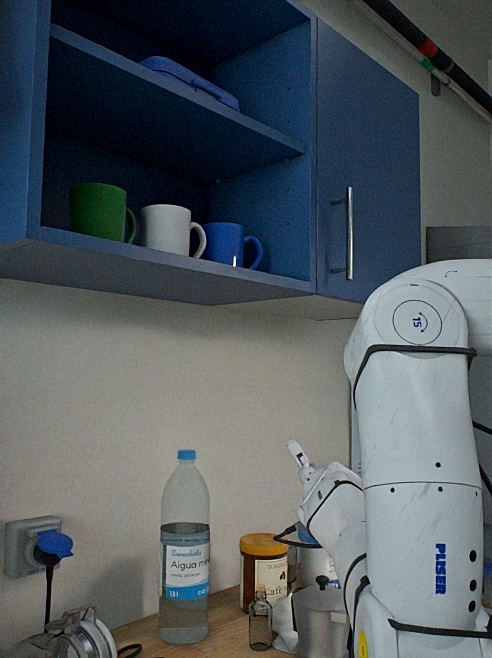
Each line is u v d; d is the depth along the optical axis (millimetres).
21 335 967
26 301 976
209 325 1279
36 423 979
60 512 1003
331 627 786
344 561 598
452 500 438
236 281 932
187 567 1004
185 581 1002
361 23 1810
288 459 1454
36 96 673
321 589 821
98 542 1054
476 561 438
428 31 2159
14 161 686
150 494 1143
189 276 892
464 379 492
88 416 1052
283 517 1430
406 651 423
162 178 1155
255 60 1168
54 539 894
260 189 1134
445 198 2194
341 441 1625
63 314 1025
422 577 427
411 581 430
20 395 961
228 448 1304
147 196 1126
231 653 968
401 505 443
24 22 696
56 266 824
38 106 674
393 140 1285
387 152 1263
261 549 1125
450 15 2274
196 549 1012
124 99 864
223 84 1226
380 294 526
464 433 468
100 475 1064
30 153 664
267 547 1125
